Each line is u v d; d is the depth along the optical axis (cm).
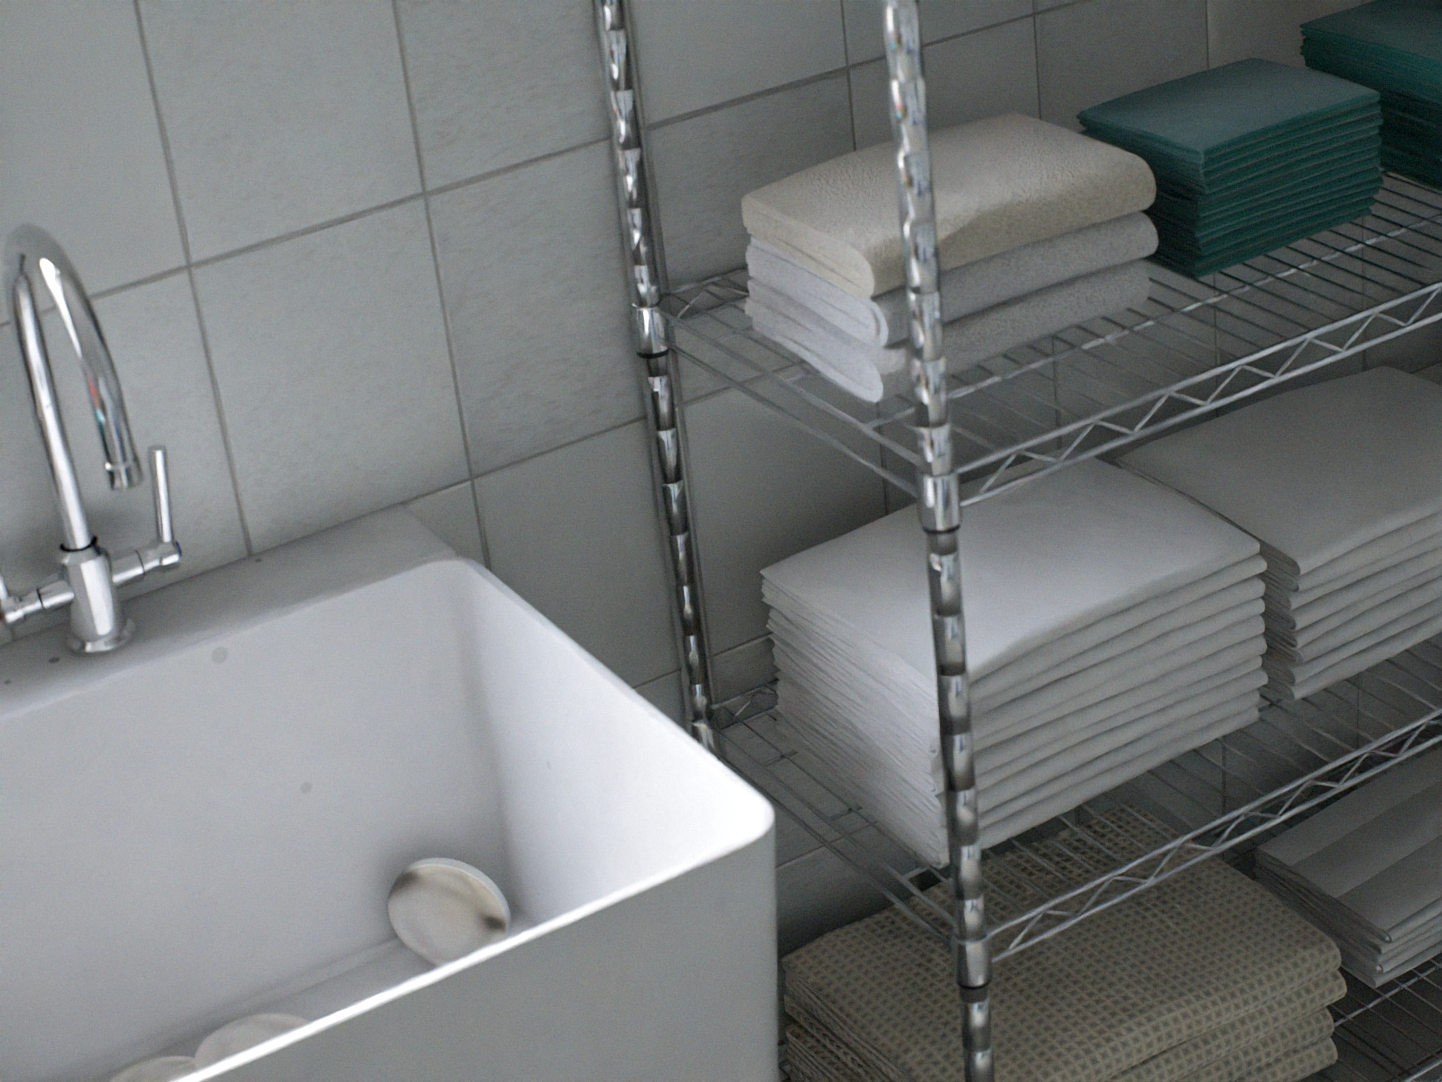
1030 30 224.9
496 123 200.7
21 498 190.7
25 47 178.5
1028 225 189.9
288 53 189.3
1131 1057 222.7
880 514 235.8
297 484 202.9
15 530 191.4
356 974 204.1
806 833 245.2
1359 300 259.4
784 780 241.3
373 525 204.8
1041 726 206.5
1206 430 237.6
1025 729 205.2
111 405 164.9
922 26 218.7
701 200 213.3
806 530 231.9
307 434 201.7
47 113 181.1
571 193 206.5
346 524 205.5
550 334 210.3
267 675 193.8
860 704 210.7
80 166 183.9
